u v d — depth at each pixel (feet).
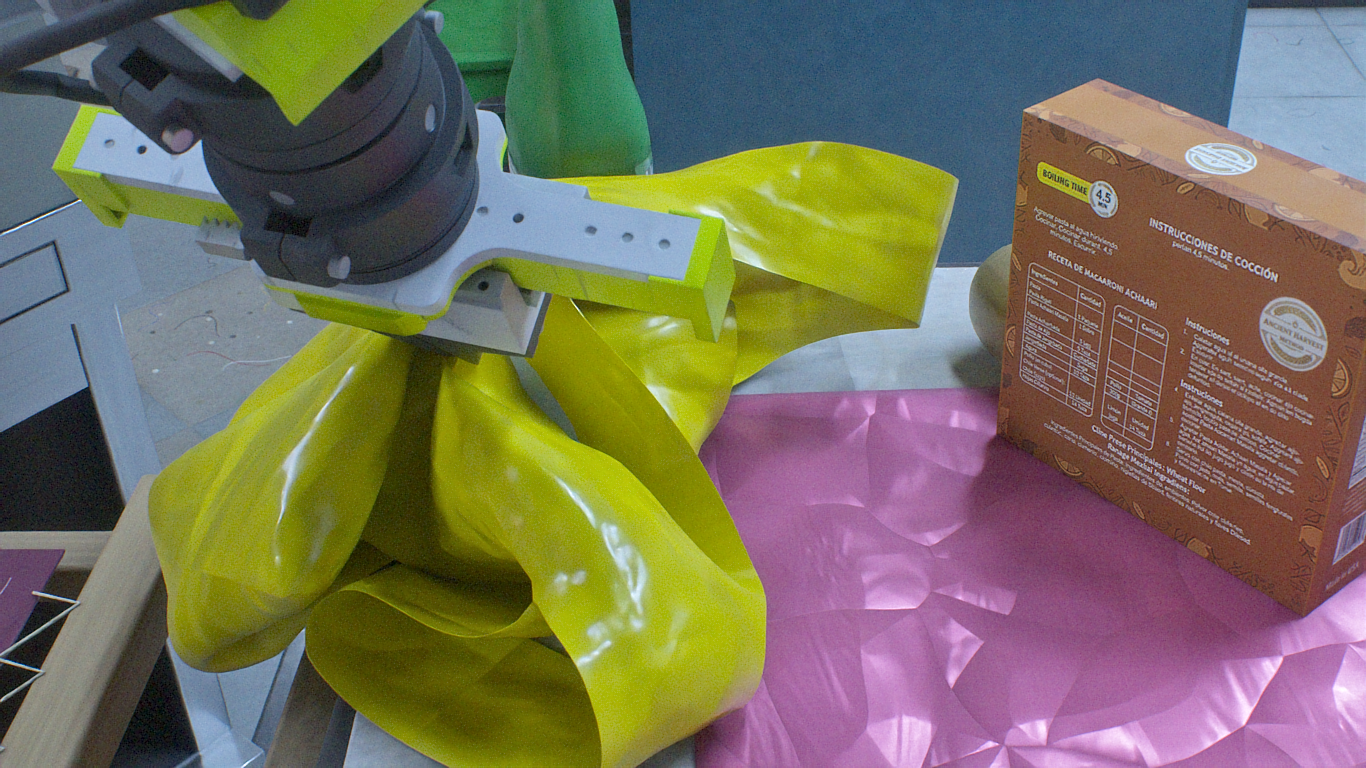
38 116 3.319
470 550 1.632
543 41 1.983
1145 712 1.579
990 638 1.668
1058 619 1.689
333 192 1.254
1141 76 5.643
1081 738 1.553
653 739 1.455
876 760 1.536
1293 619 1.681
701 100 5.733
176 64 1.114
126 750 4.405
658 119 5.778
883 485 1.880
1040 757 1.535
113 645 2.151
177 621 1.702
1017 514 1.831
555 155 2.004
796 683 1.622
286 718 1.674
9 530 4.864
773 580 1.749
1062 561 1.764
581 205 1.406
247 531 1.584
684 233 1.385
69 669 2.116
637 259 1.379
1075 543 1.788
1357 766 1.517
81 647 2.149
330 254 1.285
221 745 4.412
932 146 5.811
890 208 1.881
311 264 1.278
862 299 1.872
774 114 5.756
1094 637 1.666
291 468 1.587
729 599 1.561
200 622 1.664
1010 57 5.615
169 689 4.305
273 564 1.534
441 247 1.390
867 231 1.876
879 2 5.516
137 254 7.819
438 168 1.292
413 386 1.784
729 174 1.916
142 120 1.124
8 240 3.298
